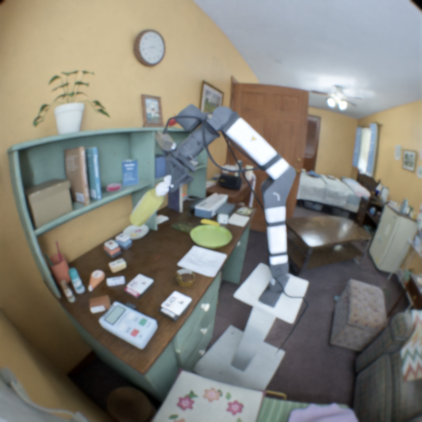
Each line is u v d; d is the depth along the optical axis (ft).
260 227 8.706
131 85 2.582
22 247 1.584
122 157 2.863
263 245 7.789
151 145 2.753
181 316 1.781
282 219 1.753
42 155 1.569
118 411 1.641
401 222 4.722
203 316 2.542
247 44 5.429
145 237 3.139
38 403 0.390
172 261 2.614
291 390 2.501
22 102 1.086
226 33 4.678
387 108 6.580
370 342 2.550
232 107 7.085
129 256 2.625
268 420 1.235
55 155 1.747
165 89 3.396
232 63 6.065
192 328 2.198
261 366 3.138
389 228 5.389
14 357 0.632
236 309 4.758
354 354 2.894
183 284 2.146
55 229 2.083
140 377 1.555
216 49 4.637
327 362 2.940
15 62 0.676
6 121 0.989
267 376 2.890
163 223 3.647
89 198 1.964
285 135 6.738
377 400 0.981
